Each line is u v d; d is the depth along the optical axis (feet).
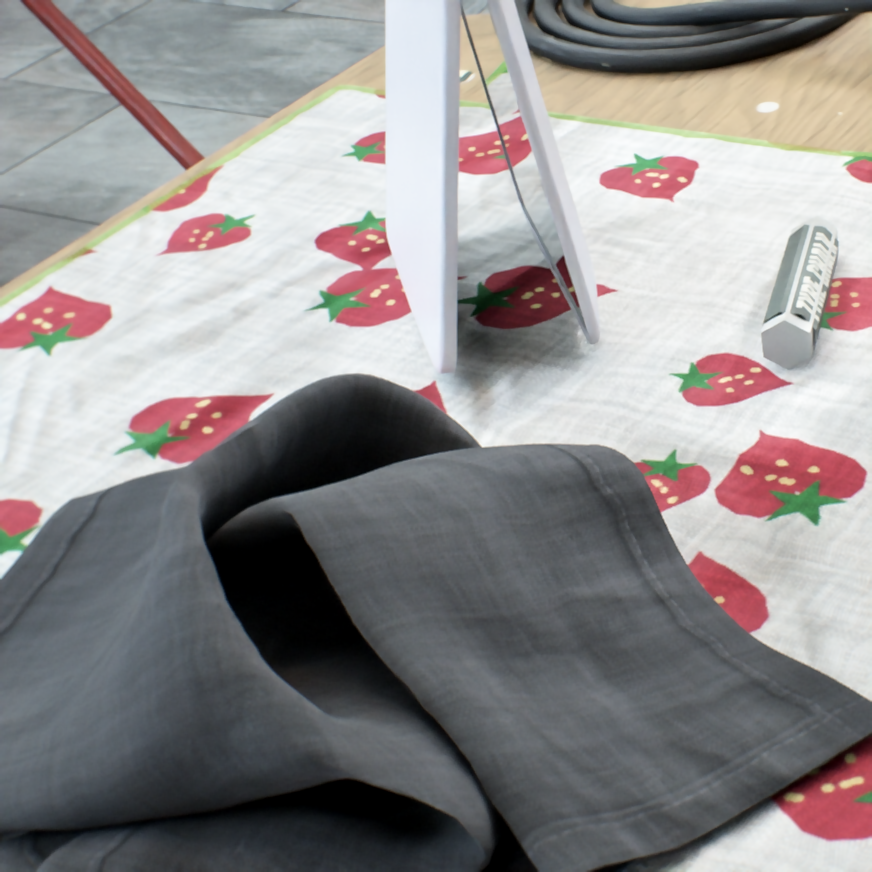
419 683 1.324
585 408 1.744
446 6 1.660
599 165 2.145
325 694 1.389
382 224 2.076
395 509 1.438
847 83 2.272
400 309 1.924
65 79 10.933
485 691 1.339
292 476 1.593
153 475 1.675
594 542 1.487
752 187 2.070
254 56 10.948
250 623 1.467
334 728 1.267
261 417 1.512
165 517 1.388
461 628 1.384
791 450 1.667
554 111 2.280
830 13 2.332
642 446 1.690
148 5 11.766
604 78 2.344
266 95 10.485
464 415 1.757
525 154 1.822
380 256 2.018
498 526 1.463
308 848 1.272
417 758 1.270
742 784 1.327
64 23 9.013
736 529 1.582
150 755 1.270
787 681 1.411
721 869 1.279
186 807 1.277
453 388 1.796
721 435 1.695
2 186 9.850
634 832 1.282
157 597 1.328
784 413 1.714
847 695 1.390
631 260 1.964
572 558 1.473
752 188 2.069
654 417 1.724
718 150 2.150
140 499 1.651
